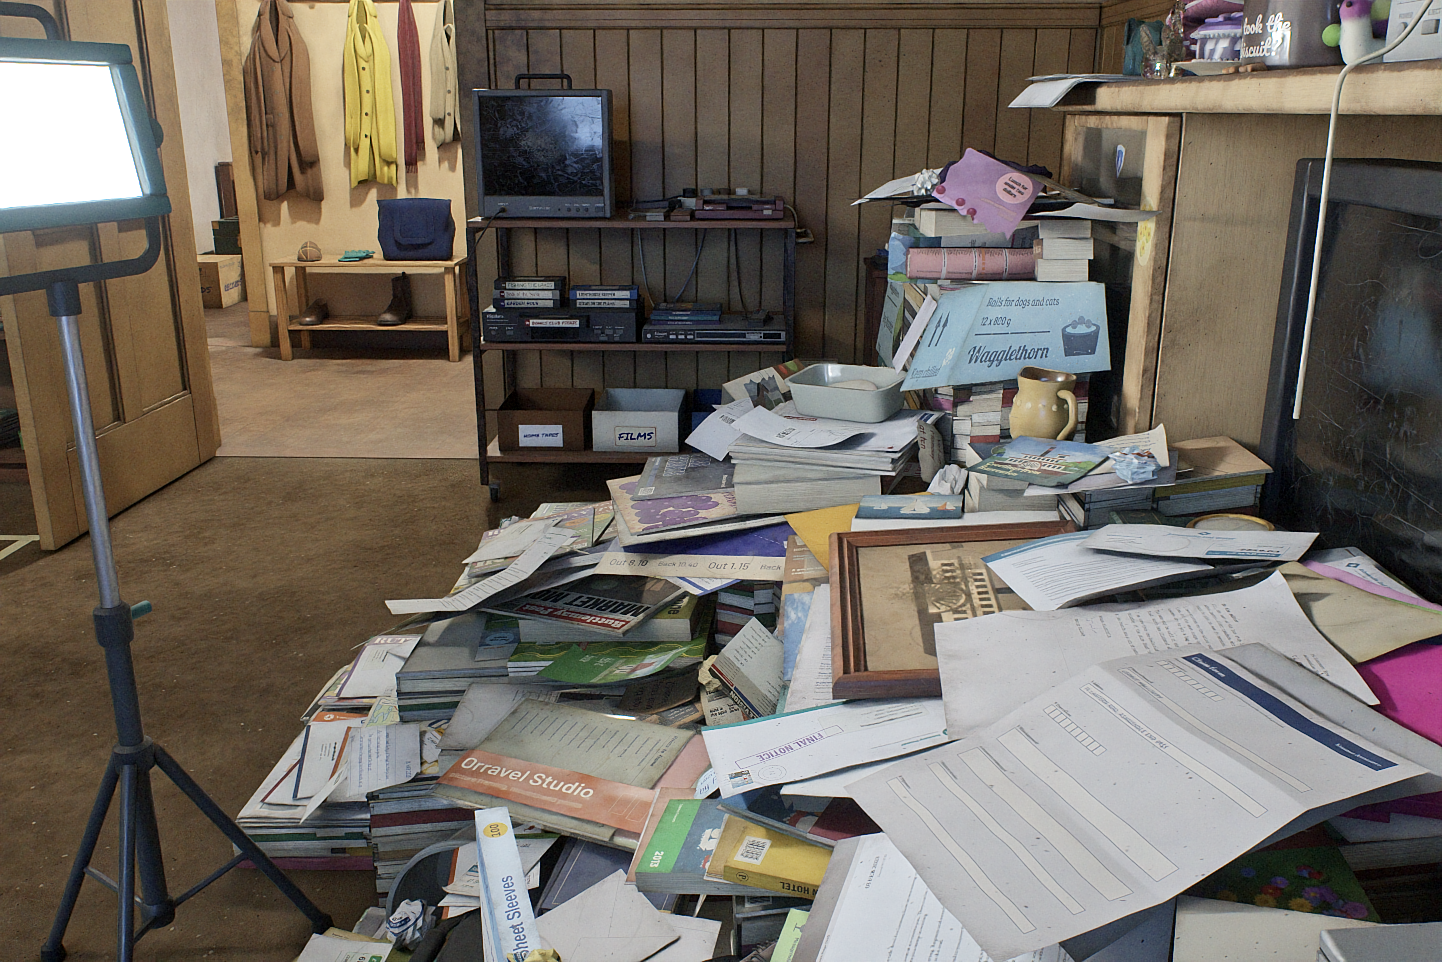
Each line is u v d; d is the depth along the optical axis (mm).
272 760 2127
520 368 3839
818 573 1433
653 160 3644
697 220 3262
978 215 1529
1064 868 725
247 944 1659
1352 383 1224
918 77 3553
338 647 2572
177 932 1684
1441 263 1073
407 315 5572
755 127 3607
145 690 2382
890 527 1500
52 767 2104
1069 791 793
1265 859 750
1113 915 680
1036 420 1525
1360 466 1201
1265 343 1476
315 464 3890
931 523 1501
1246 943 652
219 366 5360
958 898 719
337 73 5436
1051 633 1023
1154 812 748
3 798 2010
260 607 2778
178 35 7168
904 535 1431
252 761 2124
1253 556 1158
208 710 2303
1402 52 1011
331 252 5666
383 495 3579
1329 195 1261
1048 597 1177
